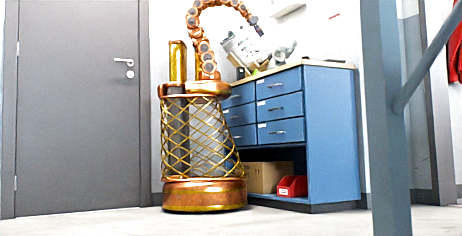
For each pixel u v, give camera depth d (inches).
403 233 29.97
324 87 99.69
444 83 108.41
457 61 119.13
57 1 113.55
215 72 111.60
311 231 74.27
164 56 126.79
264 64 126.30
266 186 115.48
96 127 115.21
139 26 123.86
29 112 107.54
